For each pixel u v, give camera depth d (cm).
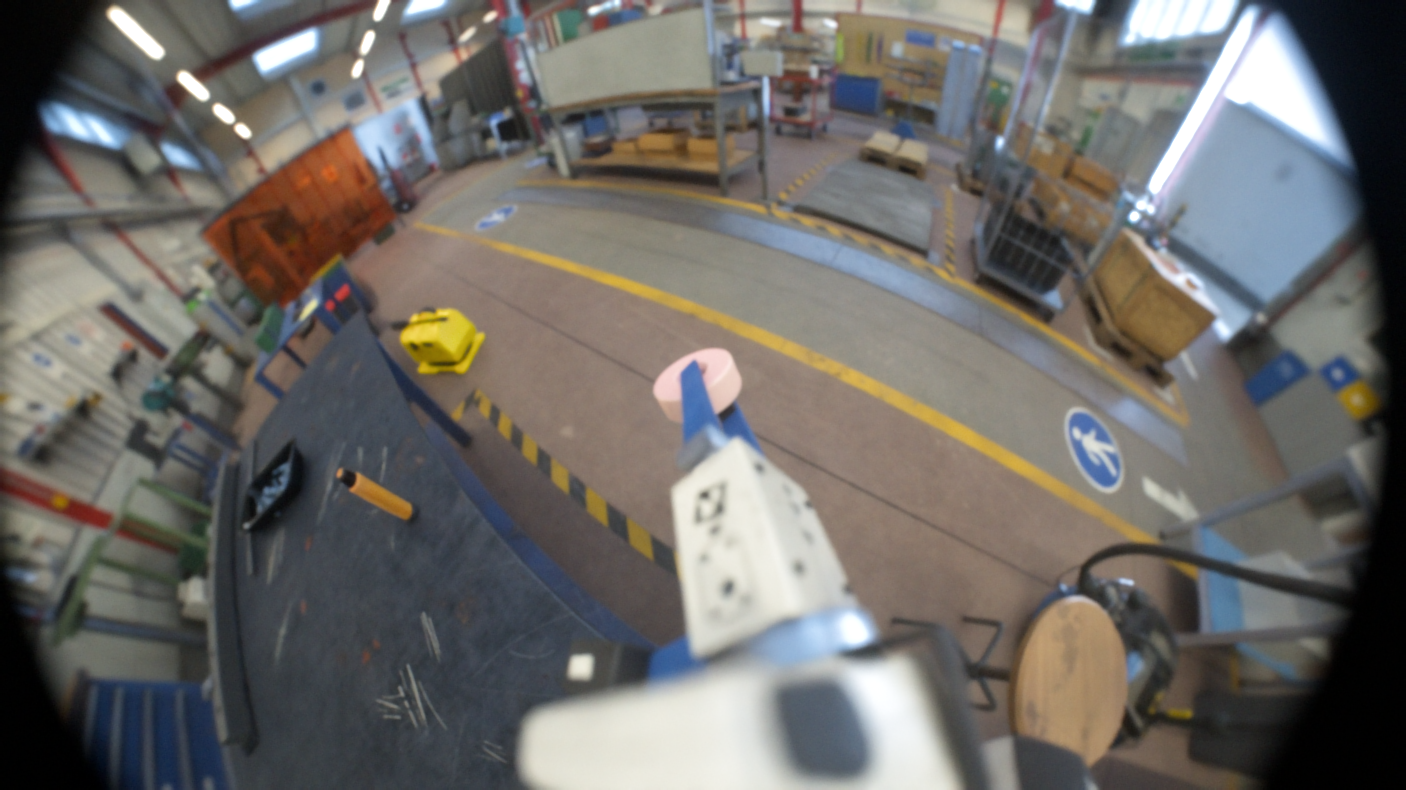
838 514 104.7
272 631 23.1
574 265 209.0
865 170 268.5
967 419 115.9
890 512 101.5
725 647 9.1
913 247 186.5
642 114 568.2
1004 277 145.8
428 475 41.2
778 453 121.1
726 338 155.9
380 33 514.3
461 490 39.5
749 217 222.4
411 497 39.1
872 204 219.3
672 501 115.2
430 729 20.0
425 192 534.9
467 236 284.6
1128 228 120.2
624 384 146.9
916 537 94.2
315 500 39.2
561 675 25.7
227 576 25.8
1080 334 132.0
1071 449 94.6
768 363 145.1
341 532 35.5
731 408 26.9
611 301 181.0
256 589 27.0
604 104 226.7
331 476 42.2
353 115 647.3
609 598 96.8
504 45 341.3
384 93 693.6
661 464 123.8
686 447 17.7
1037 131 80.1
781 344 150.4
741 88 188.7
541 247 233.4
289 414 55.6
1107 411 98.6
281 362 238.0
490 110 496.4
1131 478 75.3
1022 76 90.0
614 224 237.1
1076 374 116.1
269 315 87.5
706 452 17.1
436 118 540.5
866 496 106.5
